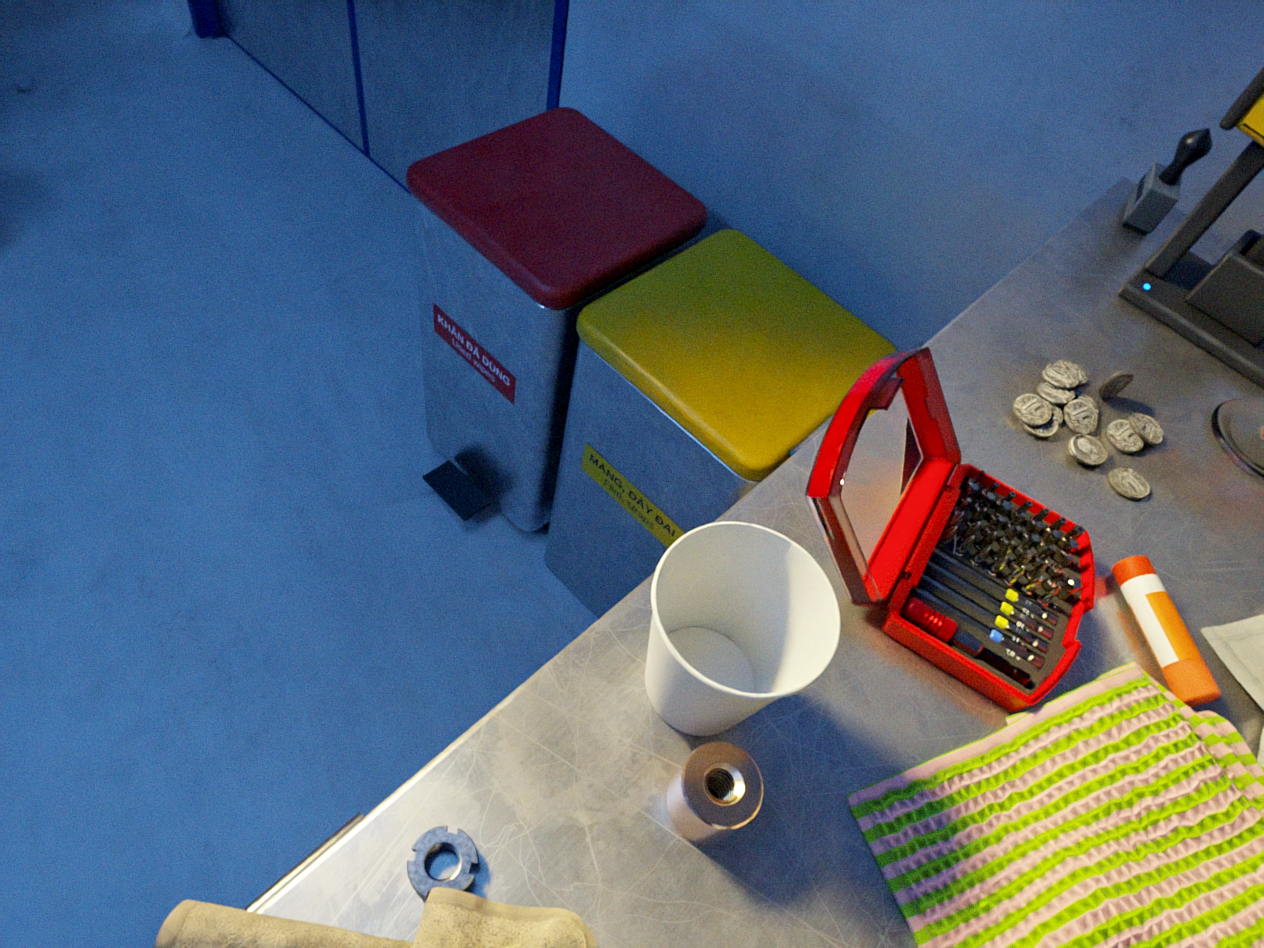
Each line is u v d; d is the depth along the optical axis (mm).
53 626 1238
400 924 322
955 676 426
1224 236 784
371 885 328
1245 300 610
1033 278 643
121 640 1243
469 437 1372
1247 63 705
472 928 314
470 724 1263
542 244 1018
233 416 1506
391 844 337
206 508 1392
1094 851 366
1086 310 631
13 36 1990
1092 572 461
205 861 1099
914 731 407
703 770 345
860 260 1086
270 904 318
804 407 937
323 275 1746
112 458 1414
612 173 1127
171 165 1857
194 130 1940
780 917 347
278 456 1474
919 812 381
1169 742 392
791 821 371
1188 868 362
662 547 1111
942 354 572
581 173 1115
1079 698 408
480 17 1433
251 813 1141
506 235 1016
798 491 480
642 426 988
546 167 1109
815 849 366
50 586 1271
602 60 1217
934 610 429
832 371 979
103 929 1037
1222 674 459
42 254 1644
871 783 388
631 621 414
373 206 1897
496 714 375
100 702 1188
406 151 1838
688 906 344
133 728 1176
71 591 1272
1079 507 512
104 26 2100
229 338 1606
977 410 546
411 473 1503
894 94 936
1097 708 404
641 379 930
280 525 1398
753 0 996
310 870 327
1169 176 680
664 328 971
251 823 1134
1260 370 608
